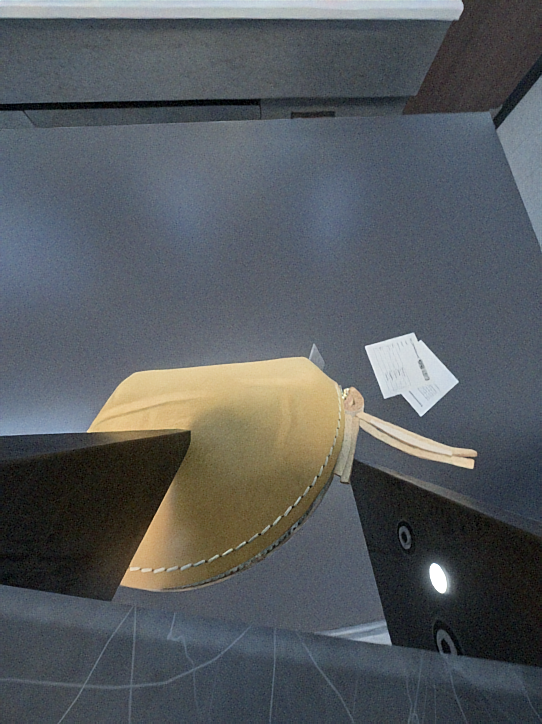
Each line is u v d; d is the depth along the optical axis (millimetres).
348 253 405
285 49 491
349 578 310
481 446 352
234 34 464
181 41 466
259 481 92
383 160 448
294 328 374
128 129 434
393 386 362
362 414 122
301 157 440
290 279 390
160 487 83
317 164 439
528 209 1199
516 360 381
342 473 101
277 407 113
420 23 476
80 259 380
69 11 408
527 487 343
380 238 414
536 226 1173
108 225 394
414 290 397
